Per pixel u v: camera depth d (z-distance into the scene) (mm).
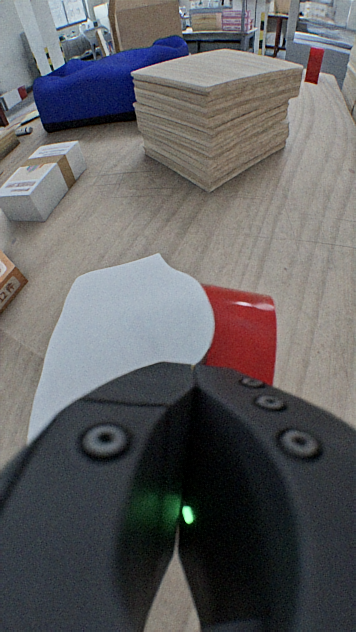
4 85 4125
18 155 484
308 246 245
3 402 195
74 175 355
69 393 131
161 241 268
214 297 121
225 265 242
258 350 102
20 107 3988
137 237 275
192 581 60
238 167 312
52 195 319
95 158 394
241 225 268
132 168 356
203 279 237
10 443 177
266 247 249
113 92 398
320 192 290
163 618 112
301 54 1162
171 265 249
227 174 305
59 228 305
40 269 271
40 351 217
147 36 529
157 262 236
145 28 513
